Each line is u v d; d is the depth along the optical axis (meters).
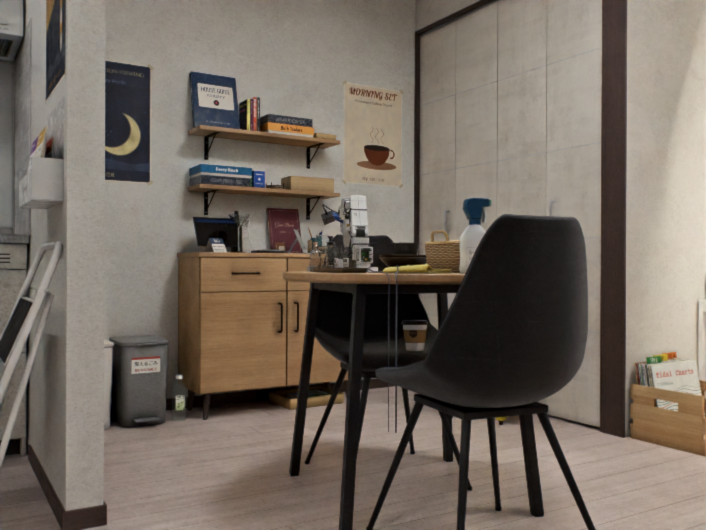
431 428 3.152
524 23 3.545
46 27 2.283
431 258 2.219
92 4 1.951
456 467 2.546
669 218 3.164
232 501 2.170
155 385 3.193
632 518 2.040
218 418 3.336
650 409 2.909
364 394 2.248
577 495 1.707
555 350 1.609
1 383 1.850
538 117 3.460
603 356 3.082
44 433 2.296
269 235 3.759
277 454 2.709
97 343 1.961
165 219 3.515
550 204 3.349
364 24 4.128
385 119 4.206
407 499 2.196
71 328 1.925
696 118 3.269
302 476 2.429
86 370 1.946
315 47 3.957
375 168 4.170
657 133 3.117
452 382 1.598
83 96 1.939
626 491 2.284
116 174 3.388
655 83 3.109
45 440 2.275
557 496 2.231
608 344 3.060
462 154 3.958
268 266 3.422
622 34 3.003
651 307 3.099
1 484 2.325
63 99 1.967
